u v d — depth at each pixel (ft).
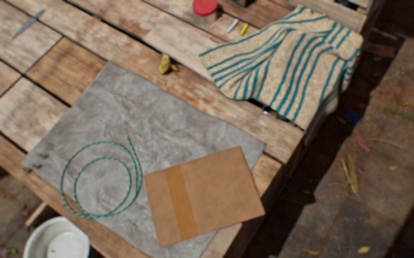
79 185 3.442
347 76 3.913
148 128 3.660
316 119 3.962
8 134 3.771
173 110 3.722
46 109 3.875
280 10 4.239
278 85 3.551
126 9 4.448
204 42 4.040
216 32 4.166
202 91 3.815
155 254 3.096
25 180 3.516
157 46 4.069
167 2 4.447
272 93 3.606
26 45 4.314
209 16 4.133
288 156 3.406
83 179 3.468
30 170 3.560
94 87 3.944
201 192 3.294
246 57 3.898
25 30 4.427
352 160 5.917
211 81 3.824
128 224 3.233
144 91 3.852
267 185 3.296
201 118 3.659
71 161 3.566
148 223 3.224
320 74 3.685
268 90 3.646
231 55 3.907
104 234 3.215
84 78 4.019
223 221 3.163
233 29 4.166
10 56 4.255
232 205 3.217
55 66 4.131
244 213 3.182
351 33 3.946
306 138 3.902
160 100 3.797
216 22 4.235
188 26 4.240
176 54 3.995
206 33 4.170
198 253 3.071
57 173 3.516
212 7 4.107
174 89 3.855
